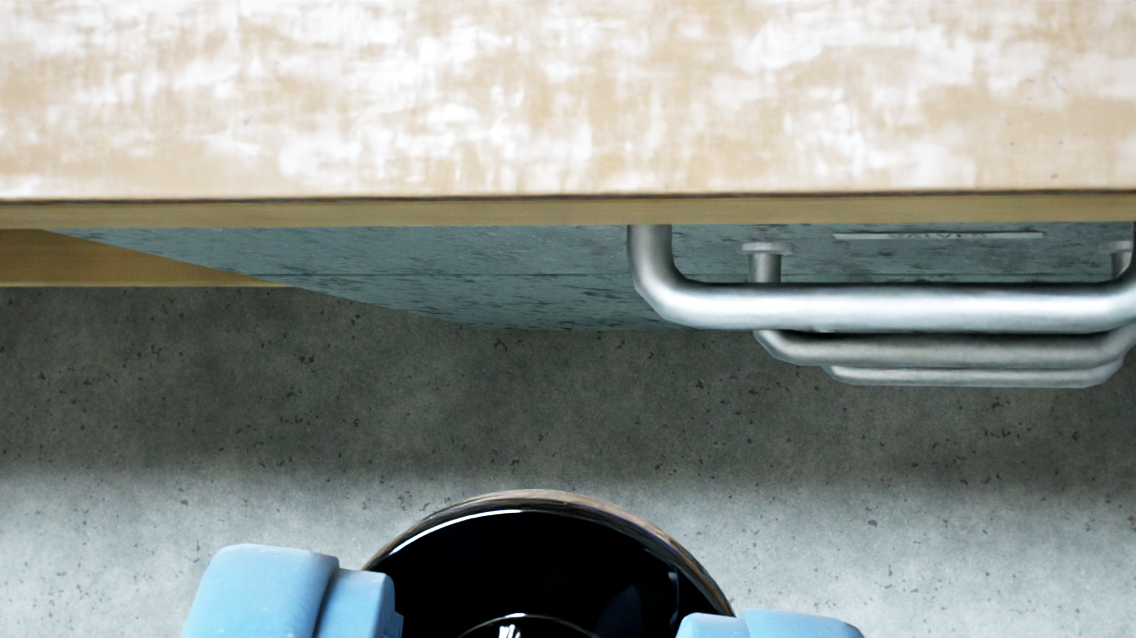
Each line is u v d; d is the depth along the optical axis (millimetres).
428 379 1266
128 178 359
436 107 346
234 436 1296
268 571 108
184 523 1300
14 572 1327
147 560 1304
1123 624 1152
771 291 428
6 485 1333
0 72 367
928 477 1186
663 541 128
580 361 1243
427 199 347
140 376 1315
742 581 1208
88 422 1322
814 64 330
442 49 346
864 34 328
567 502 128
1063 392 1170
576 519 127
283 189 352
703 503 1217
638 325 1020
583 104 339
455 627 129
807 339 604
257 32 355
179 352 1309
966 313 418
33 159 364
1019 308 415
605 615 128
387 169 347
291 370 1289
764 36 333
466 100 345
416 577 129
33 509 1327
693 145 334
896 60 327
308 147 351
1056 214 349
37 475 1328
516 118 342
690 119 335
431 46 347
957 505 1180
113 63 362
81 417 1323
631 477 1230
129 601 1306
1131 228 547
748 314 429
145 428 1312
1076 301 412
